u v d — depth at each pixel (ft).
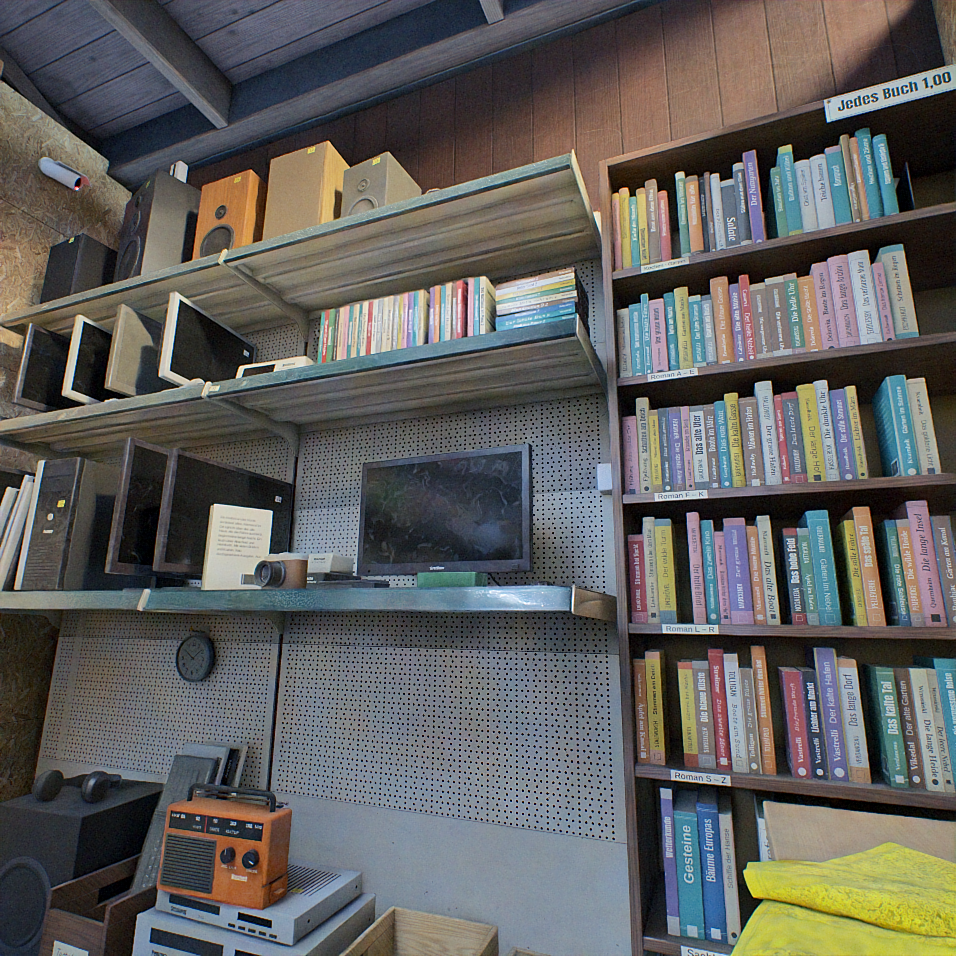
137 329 5.999
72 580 5.151
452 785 4.816
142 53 6.685
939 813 3.269
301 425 6.229
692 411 4.078
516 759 4.669
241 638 5.941
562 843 4.410
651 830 4.100
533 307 4.419
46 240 7.647
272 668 5.723
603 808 4.357
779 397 3.864
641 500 3.969
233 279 5.844
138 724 6.204
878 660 4.119
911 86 3.869
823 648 3.489
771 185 4.271
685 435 4.050
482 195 4.519
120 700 6.371
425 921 4.333
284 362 5.184
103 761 6.275
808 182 4.131
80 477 5.273
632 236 4.541
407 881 4.784
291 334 6.593
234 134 7.778
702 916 3.423
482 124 6.593
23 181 7.438
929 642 4.033
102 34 7.177
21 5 6.846
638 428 4.201
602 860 4.285
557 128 6.197
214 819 4.076
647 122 5.807
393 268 5.625
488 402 5.443
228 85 7.736
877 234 3.860
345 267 5.703
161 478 5.274
